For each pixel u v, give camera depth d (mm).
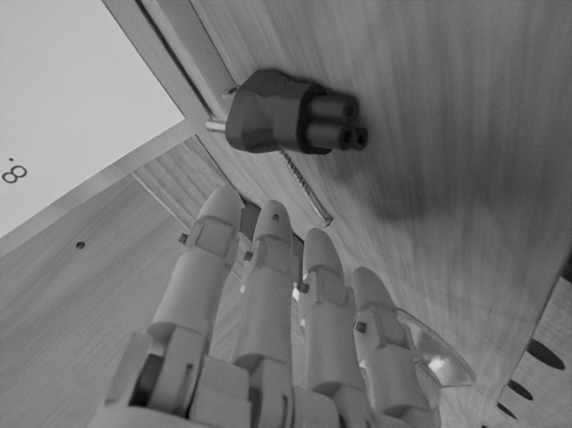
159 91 152
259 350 80
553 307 98
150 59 143
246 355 80
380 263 193
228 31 127
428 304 185
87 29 126
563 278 86
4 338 290
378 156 115
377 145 110
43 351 318
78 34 126
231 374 70
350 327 103
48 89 134
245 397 68
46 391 339
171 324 75
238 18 115
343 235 205
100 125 152
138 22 132
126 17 130
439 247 130
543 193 75
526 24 53
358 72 92
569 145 62
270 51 116
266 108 113
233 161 276
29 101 134
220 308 453
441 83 75
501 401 210
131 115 154
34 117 139
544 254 89
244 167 263
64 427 373
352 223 179
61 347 329
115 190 300
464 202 99
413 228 134
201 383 66
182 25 132
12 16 117
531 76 58
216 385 67
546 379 139
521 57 57
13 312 285
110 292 340
